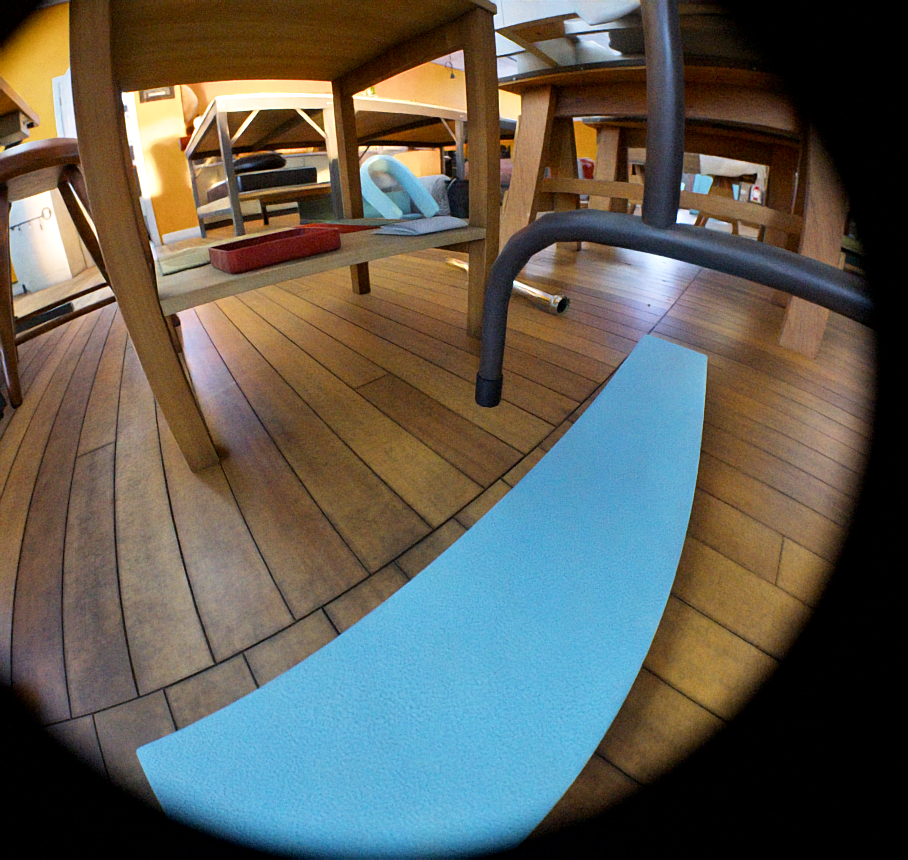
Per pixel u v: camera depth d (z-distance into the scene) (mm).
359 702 112
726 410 303
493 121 368
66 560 204
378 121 2635
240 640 170
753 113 387
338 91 556
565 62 642
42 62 1658
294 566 219
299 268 300
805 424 246
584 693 100
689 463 203
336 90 560
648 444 228
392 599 156
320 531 245
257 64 419
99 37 131
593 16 319
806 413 260
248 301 812
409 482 284
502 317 316
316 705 110
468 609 147
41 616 154
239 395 428
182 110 2841
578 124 4897
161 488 286
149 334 240
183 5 210
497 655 124
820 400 271
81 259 2643
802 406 273
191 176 2727
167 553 224
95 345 664
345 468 304
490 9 291
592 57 638
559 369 422
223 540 238
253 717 103
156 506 267
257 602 194
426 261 1035
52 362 606
